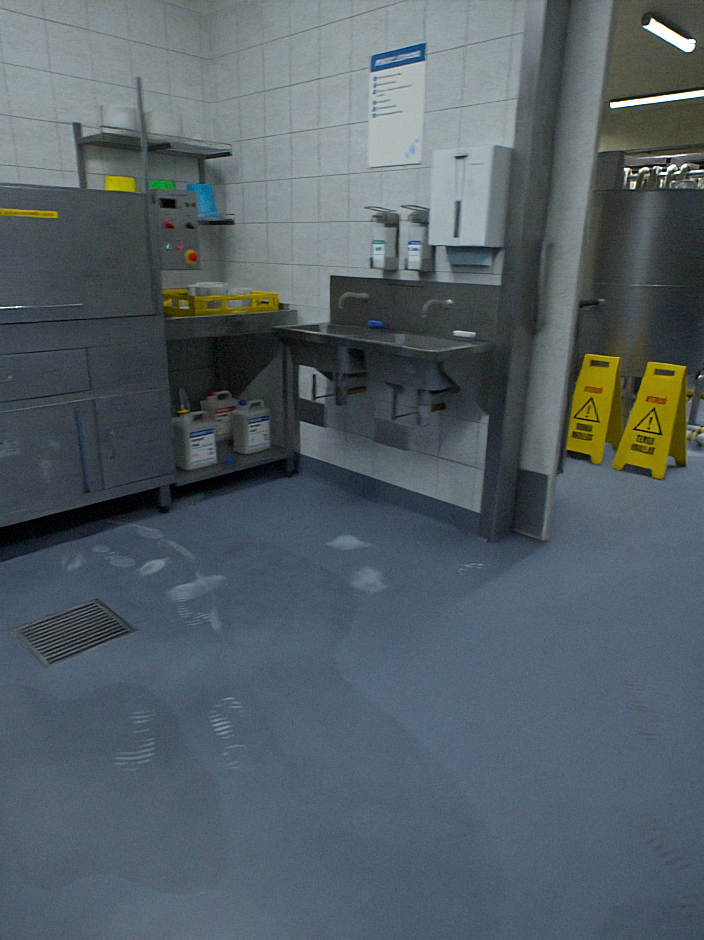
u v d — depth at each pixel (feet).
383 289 9.778
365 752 5.503
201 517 10.168
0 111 9.417
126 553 8.942
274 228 11.208
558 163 8.127
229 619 7.415
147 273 8.974
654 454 12.313
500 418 8.889
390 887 4.350
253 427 11.568
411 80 8.681
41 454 8.611
